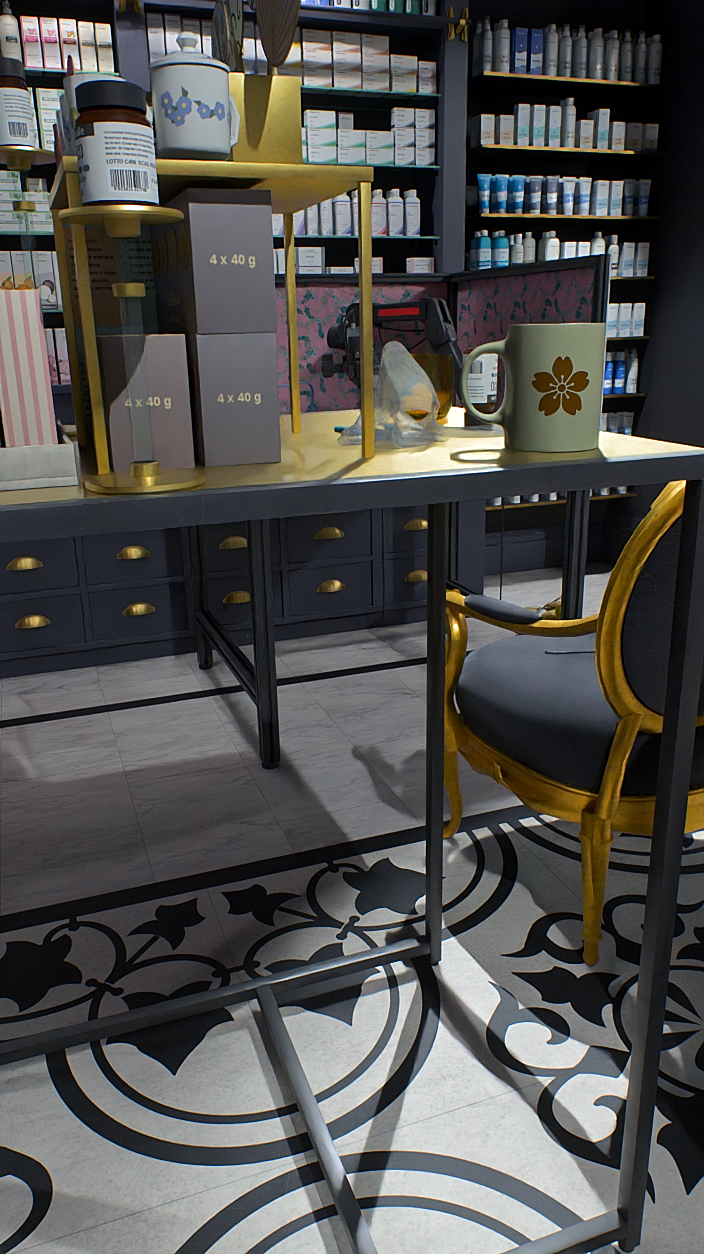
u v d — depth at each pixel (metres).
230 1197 1.314
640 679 1.584
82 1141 1.410
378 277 3.187
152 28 3.075
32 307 0.743
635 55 3.755
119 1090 1.503
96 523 0.706
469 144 3.874
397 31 3.367
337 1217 1.281
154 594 3.379
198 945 1.852
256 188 0.852
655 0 3.891
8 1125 1.442
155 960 1.811
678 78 3.823
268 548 2.387
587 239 4.172
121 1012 1.675
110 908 1.977
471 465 0.842
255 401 0.865
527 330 0.890
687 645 0.945
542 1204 1.293
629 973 1.745
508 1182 1.327
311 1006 1.679
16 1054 1.518
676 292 3.997
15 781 2.545
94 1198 1.317
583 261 2.558
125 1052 1.582
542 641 2.062
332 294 3.170
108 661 3.419
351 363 2.418
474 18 3.731
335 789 2.461
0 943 1.871
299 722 2.881
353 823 2.291
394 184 3.759
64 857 2.172
